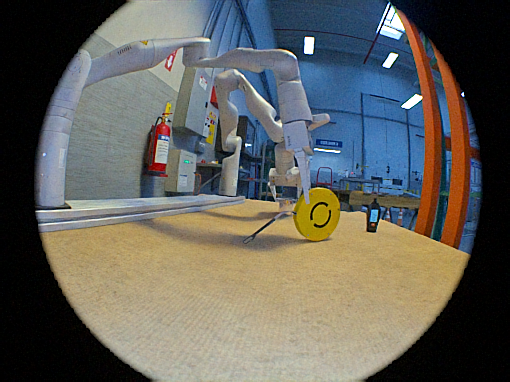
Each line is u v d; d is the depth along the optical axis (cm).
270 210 96.3
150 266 22.5
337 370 8.0
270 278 24.5
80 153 73.5
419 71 49.7
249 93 69.5
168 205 56.5
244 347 11.2
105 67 30.9
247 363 9.4
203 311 15.5
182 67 157.0
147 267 22.0
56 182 22.5
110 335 8.0
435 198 45.6
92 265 17.2
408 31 48.4
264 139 660.4
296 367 9.0
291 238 46.5
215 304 17.1
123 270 19.2
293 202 83.8
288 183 80.4
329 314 15.9
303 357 10.0
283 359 9.9
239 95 342.4
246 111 402.4
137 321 11.2
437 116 45.1
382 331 11.4
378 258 31.7
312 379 7.5
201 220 57.4
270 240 43.6
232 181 107.4
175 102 159.7
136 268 20.8
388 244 41.0
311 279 24.5
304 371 8.4
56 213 21.6
